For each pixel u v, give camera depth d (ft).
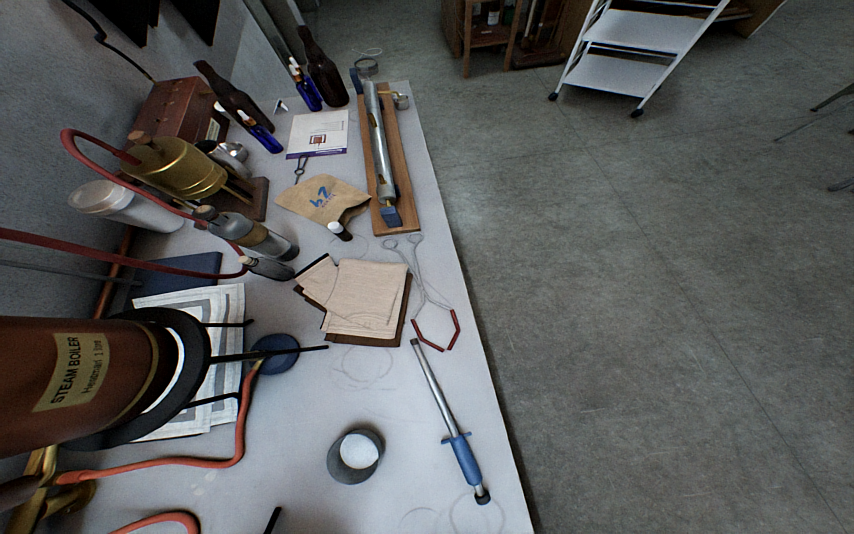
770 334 3.378
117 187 1.388
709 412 3.073
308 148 1.977
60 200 1.450
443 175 5.018
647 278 3.827
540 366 3.431
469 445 1.091
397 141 1.863
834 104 5.008
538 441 3.083
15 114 1.357
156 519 1.030
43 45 1.532
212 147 1.703
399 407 1.173
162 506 1.084
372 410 1.177
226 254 1.615
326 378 1.252
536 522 2.778
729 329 3.443
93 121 1.692
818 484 2.732
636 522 2.717
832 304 3.475
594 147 5.020
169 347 0.688
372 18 8.048
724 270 3.788
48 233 1.375
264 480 1.095
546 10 6.223
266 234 1.287
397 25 7.729
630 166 4.751
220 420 1.193
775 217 4.086
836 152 4.524
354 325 1.296
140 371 0.605
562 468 2.956
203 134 1.887
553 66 6.245
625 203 4.417
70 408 0.498
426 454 1.089
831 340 3.294
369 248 1.551
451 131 5.539
